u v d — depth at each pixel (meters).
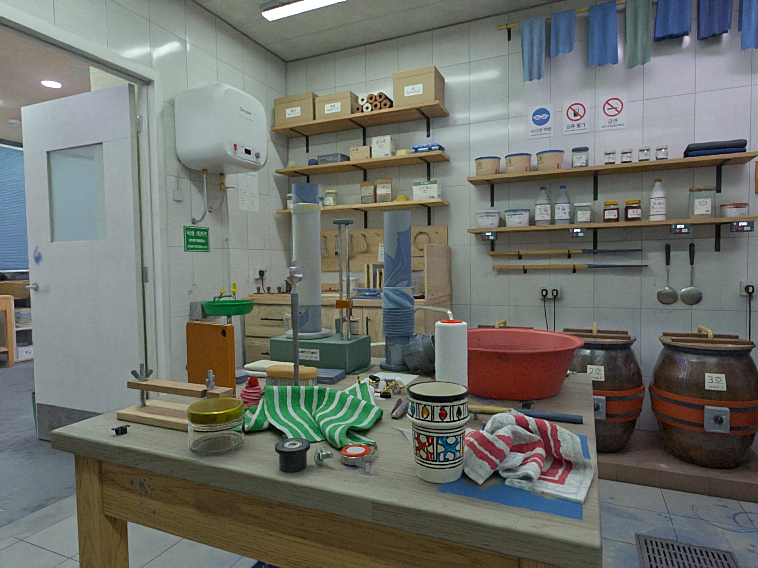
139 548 1.815
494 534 0.522
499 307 3.065
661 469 2.229
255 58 3.301
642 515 1.996
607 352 2.368
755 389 2.140
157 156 2.539
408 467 0.668
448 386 0.677
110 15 2.293
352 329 1.326
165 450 0.743
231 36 3.076
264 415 0.835
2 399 3.920
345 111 3.177
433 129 3.188
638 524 1.928
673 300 2.653
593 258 2.824
